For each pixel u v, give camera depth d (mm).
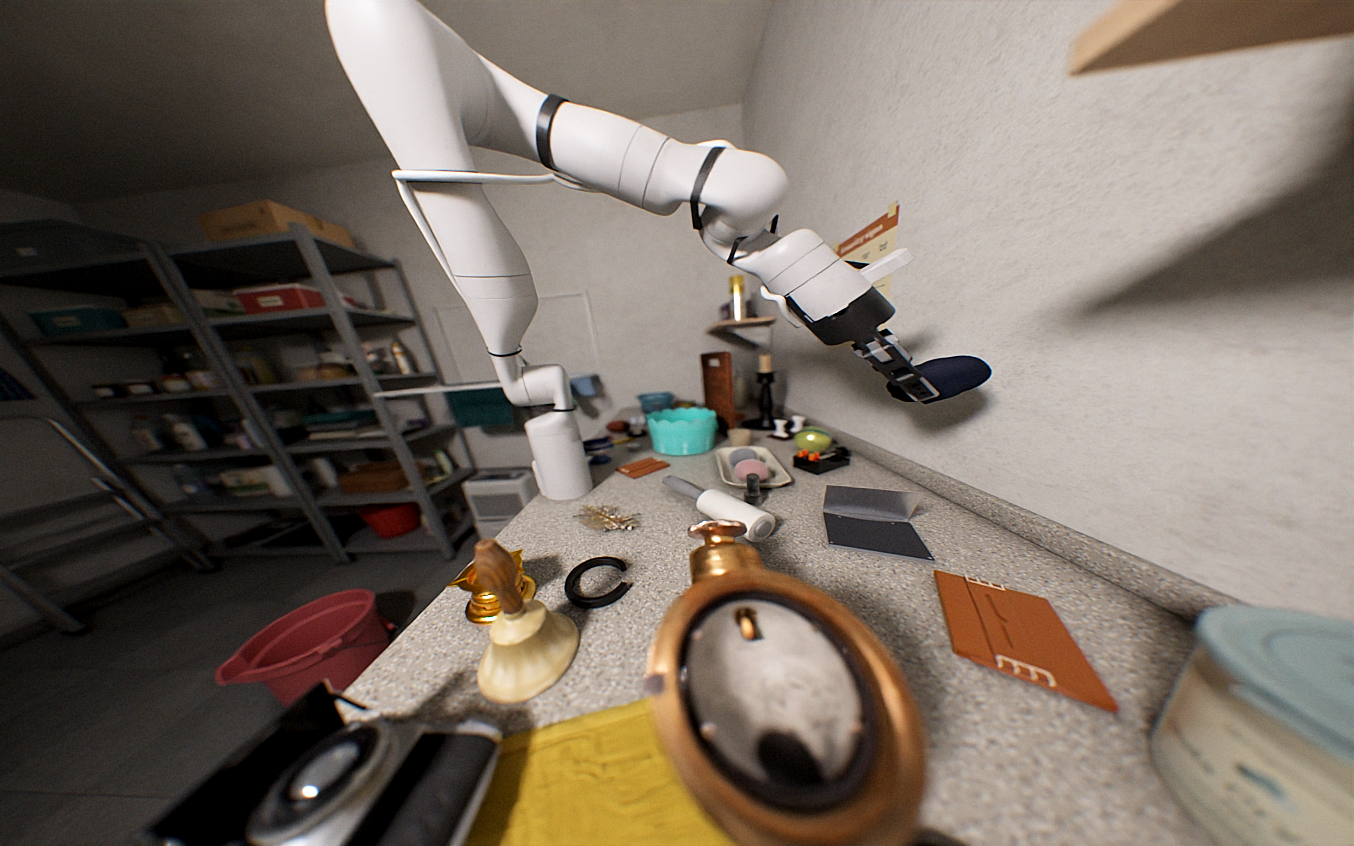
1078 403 301
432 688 237
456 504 1715
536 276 1429
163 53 842
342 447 1335
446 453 1785
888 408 573
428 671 251
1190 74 219
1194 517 241
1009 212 340
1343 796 107
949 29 379
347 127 1135
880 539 361
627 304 1448
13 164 1176
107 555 1425
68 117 1005
